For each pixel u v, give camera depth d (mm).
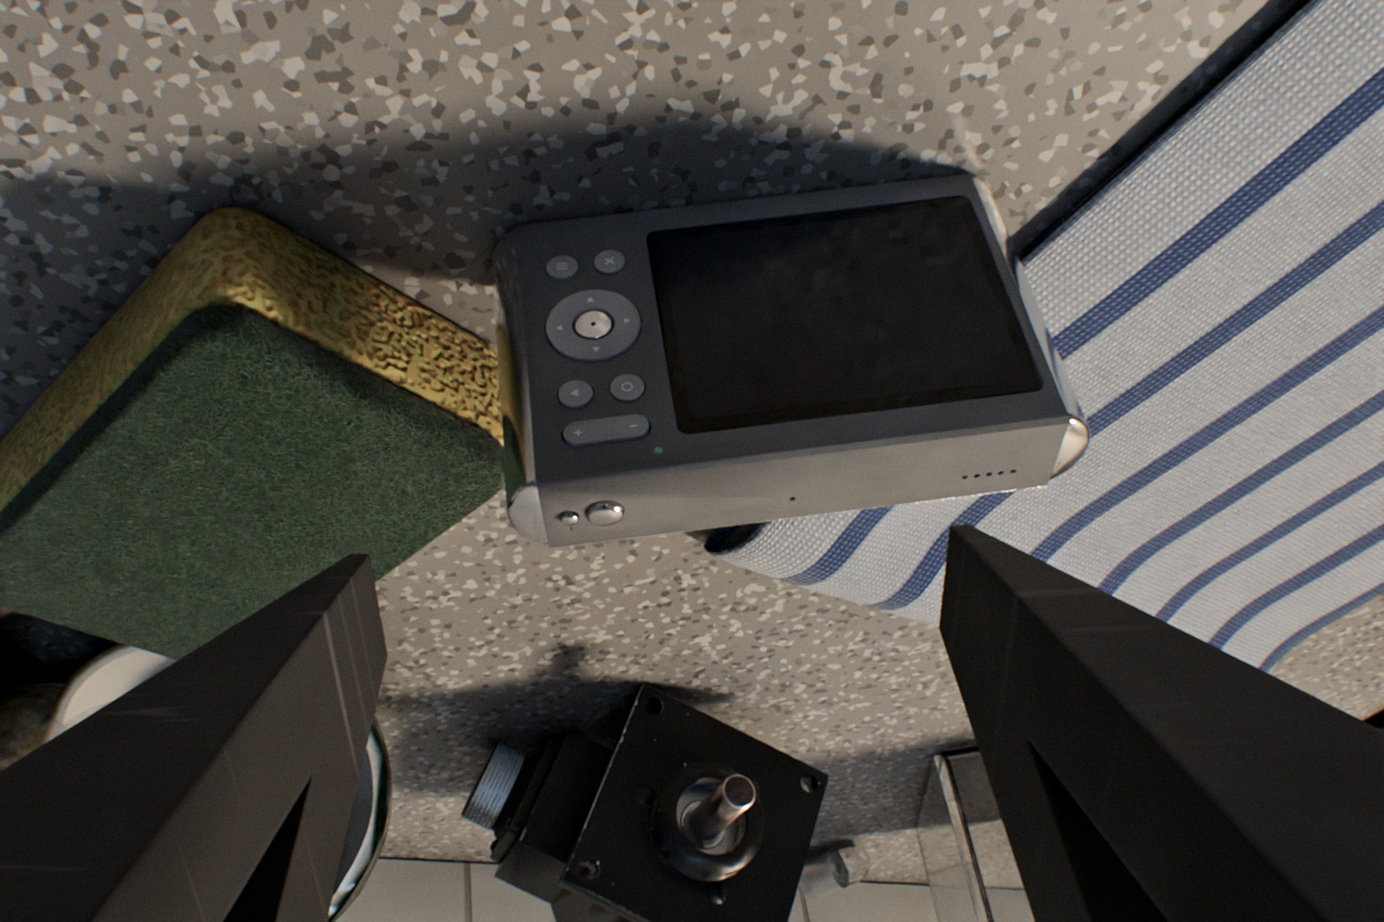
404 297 231
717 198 225
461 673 353
